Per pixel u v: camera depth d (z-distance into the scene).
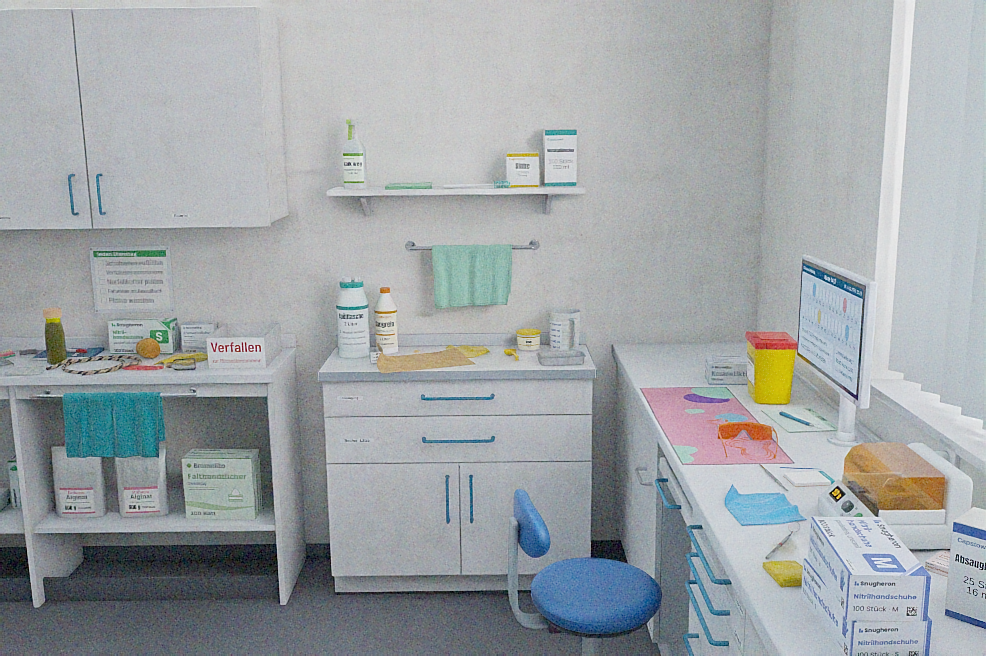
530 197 3.613
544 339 3.713
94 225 3.310
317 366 3.744
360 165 3.450
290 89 3.531
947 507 1.867
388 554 3.495
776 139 3.439
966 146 2.170
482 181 3.601
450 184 3.440
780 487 2.240
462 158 3.583
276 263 3.661
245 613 3.461
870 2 2.573
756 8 3.478
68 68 3.203
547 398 3.377
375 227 3.634
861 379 2.269
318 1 3.469
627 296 3.691
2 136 3.248
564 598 2.556
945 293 2.319
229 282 3.675
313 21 3.483
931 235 2.391
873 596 1.478
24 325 3.707
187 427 3.792
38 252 3.650
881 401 2.528
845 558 1.528
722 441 2.457
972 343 2.159
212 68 3.205
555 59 3.512
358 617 3.424
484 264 3.572
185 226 3.311
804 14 3.117
